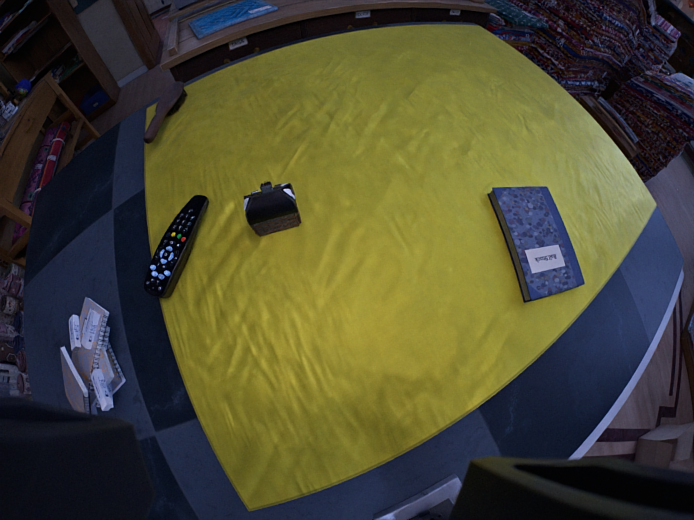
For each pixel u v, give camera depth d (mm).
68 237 432
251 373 350
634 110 947
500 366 349
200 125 519
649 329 348
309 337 368
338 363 357
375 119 508
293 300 386
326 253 410
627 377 320
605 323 362
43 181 834
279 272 400
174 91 518
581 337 357
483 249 411
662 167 937
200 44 575
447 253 409
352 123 504
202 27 612
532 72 639
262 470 301
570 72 1012
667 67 1201
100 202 460
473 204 440
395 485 295
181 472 290
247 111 527
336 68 582
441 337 367
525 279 371
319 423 328
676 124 665
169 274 368
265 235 420
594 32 662
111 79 1670
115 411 314
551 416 315
